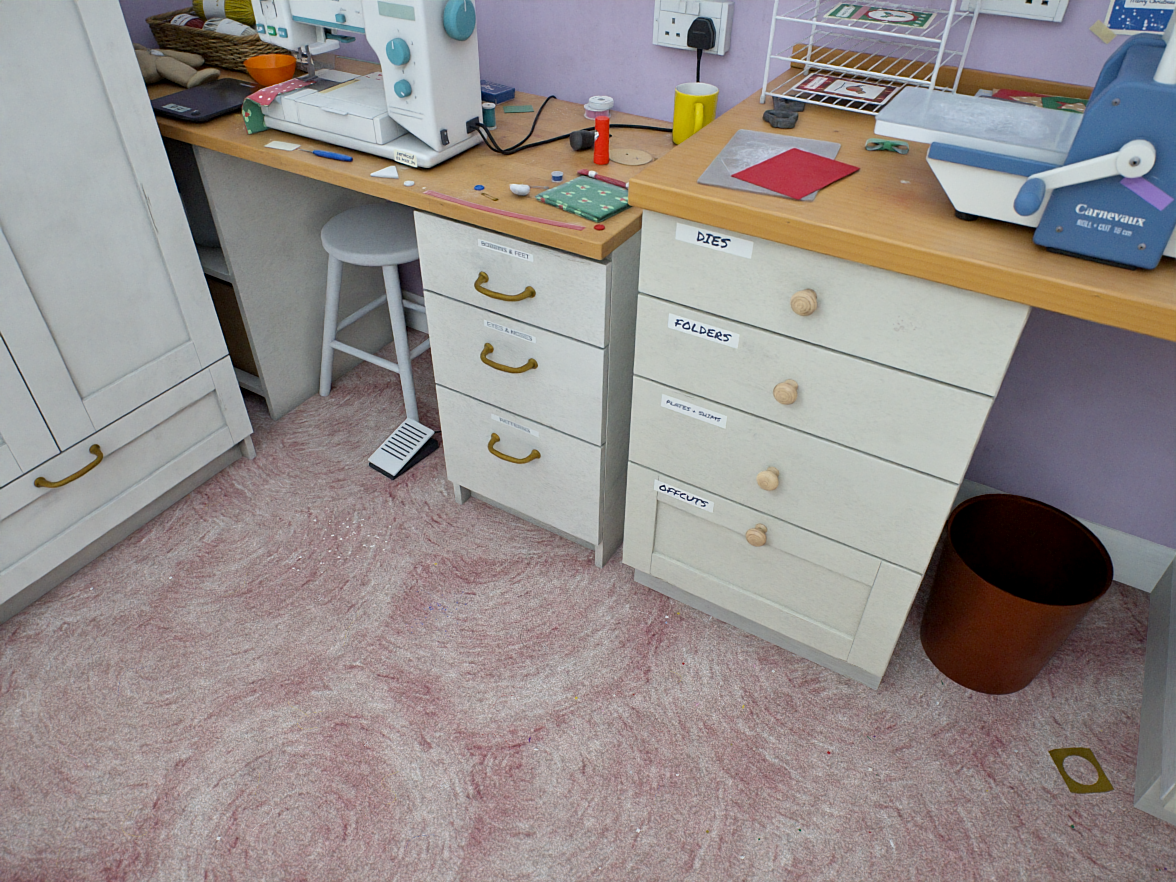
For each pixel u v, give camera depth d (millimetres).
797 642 1536
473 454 1700
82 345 1501
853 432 1147
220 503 1857
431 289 1493
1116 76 961
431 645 1564
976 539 1552
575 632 1591
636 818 1311
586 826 1300
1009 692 1487
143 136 1461
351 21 1378
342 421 2093
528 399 1519
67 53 1317
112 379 1575
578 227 1257
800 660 1546
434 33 1315
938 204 1020
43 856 1256
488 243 1359
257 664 1527
